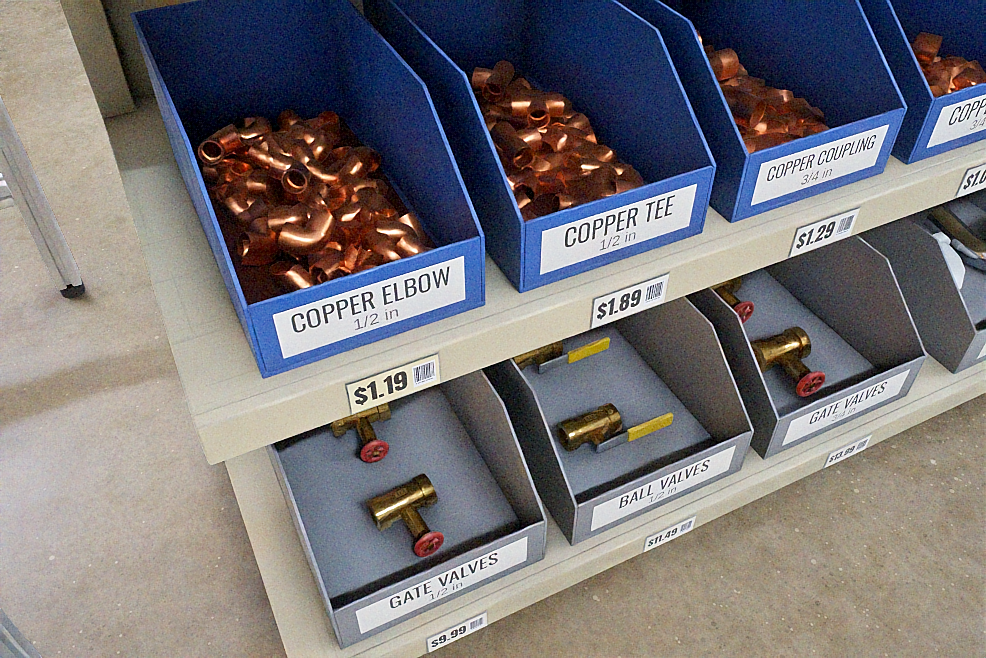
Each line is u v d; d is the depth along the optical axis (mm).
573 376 989
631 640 903
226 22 635
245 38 649
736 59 698
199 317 545
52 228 1228
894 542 988
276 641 905
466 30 730
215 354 520
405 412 951
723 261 601
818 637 904
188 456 1088
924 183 655
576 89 701
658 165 625
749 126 647
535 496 773
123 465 1078
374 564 811
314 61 686
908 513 1017
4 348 1234
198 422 479
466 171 578
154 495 1044
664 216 574
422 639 762
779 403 956
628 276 570
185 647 901
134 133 712
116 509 1029
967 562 968
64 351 1229
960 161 670
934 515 1014
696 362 902
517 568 806
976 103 656
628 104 636
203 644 903
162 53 629
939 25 766
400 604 748
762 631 909
